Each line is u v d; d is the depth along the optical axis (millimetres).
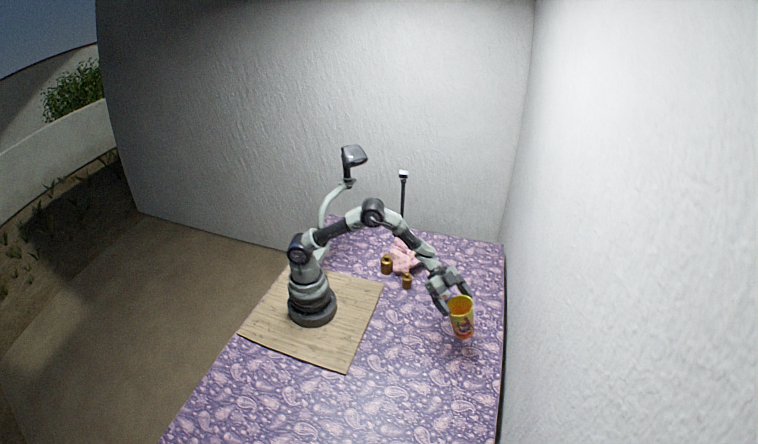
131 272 2139
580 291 534
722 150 176
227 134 2029
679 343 210
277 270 2286
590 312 467
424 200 1875
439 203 1857
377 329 1024
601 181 507
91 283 1953
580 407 390
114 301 1837
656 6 257
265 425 707
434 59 1432
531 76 1256
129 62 1920
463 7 1250
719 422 104
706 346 164
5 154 2480
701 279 199
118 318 1708
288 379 845
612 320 381
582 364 440
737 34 114
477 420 731
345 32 1469
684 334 206
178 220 2765
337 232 866
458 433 702
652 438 189
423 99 1560
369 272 1266
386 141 1745
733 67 136
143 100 2093
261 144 1993
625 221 398
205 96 1909
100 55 1961
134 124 2275
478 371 871
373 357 928
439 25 1331
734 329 131
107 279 2027
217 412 716
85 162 4531
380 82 1573
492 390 810
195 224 2695
